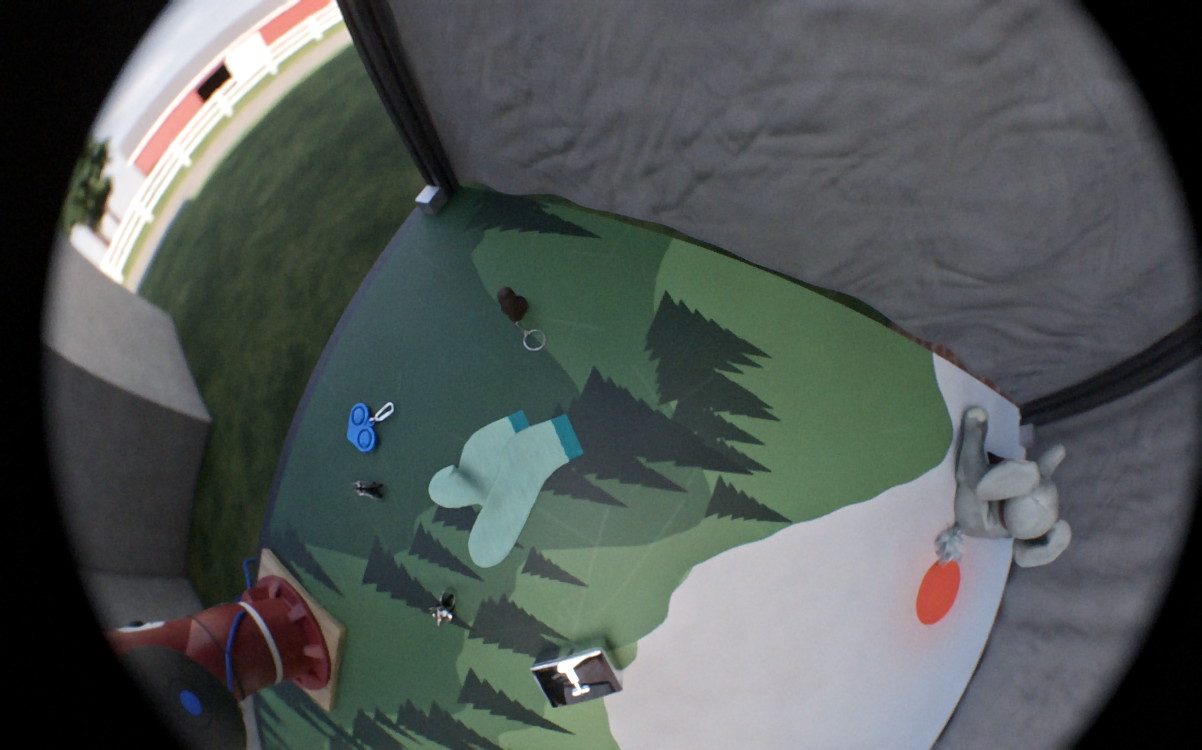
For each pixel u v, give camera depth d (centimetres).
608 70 29.3
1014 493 23.4
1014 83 9.4
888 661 29.8
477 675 30.9
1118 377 15.8
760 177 35.6
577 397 42.9
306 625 28.1
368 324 46.3
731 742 27.5
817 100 23.5
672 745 27.7
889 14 12.1
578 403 42.7
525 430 41.2
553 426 41.5
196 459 111.2
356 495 38.0
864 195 30.8
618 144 39.4
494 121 39.5
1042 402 35.1
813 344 45.4
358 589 33.6
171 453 88.0
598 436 41.4
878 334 46.2
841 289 47.7
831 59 19.0
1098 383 20.7
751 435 41.5
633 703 30.4
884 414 42.1
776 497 38.9
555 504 38.8
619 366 44.2
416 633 32.3
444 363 44.3
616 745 27.8
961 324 38.8
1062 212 14.1
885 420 41.8
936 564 34.3
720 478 39.8
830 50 18.2
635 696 30.7
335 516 36.8
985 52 9.2
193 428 108.6
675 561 36.7
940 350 102.1
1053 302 23.0
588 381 43.6
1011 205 19.4
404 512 37.7
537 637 33.3
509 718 28.8
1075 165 9.1
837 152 27.7
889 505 37.9
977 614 29.9
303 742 18.7
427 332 45.8
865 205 32.0
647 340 45.4
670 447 41.0
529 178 50.7
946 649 28.7
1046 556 18.0
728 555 36.8
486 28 25.6
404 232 52.6
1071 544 19.3
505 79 33.1
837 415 42.2
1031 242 20.1
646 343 45.2
